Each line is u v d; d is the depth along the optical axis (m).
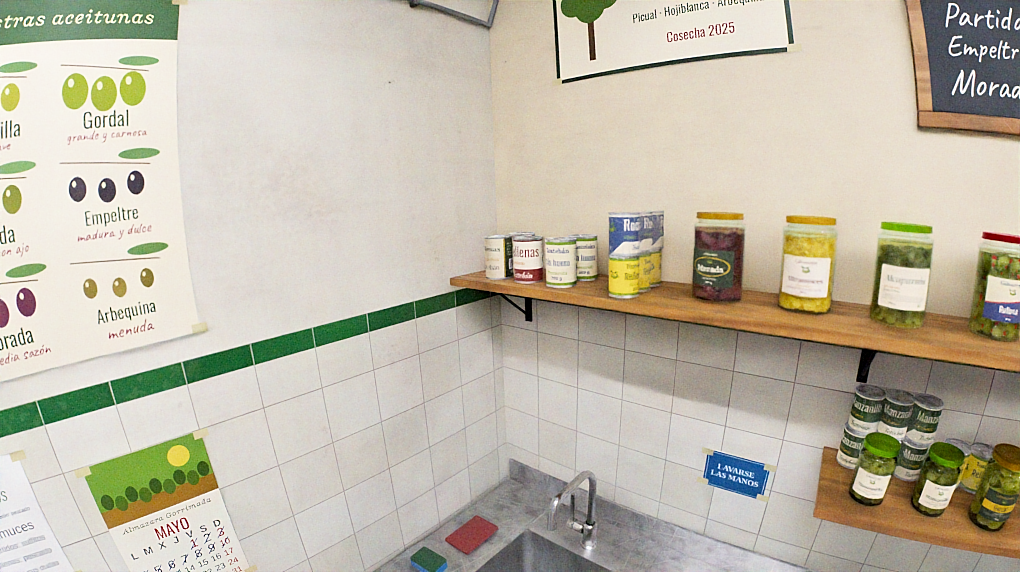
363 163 0.983
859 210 0.699
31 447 0.480
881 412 0.677
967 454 0.530
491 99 1.280
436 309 1.211
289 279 0.878
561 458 1.363
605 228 1.115
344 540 1.031
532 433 1.431
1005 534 0.388
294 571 0.916
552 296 0.960
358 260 1.007
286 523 0.901
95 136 0.539
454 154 1.196
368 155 0.990
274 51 0.772
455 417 1.314
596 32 1.003
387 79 0.995
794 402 0.850
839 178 0.715
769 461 0.905
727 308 0.753
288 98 0.817
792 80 0.734
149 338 0.658
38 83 0.438
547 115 1.163
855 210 0.705
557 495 0.987
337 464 1.006
